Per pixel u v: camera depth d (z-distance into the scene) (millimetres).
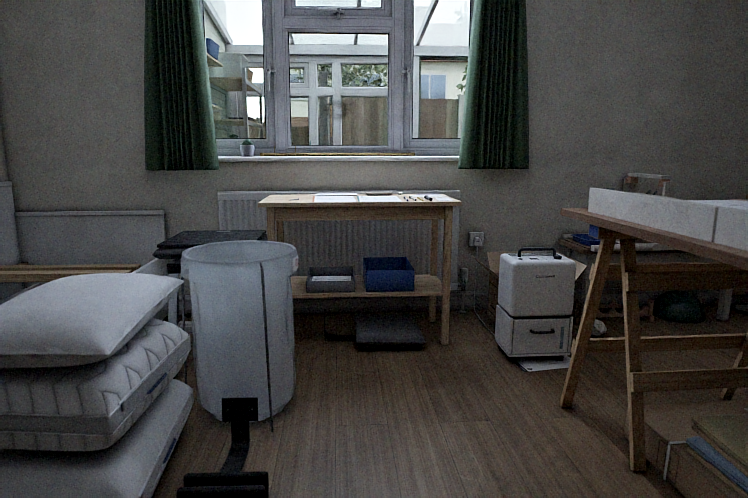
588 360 2406
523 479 1528
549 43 2922
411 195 2757
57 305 1258
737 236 1046
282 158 2928
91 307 1261
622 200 1488
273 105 3037
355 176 3007
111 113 2857
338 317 3047
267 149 3064
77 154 2889
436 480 1528
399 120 3076
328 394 2079
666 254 2853
